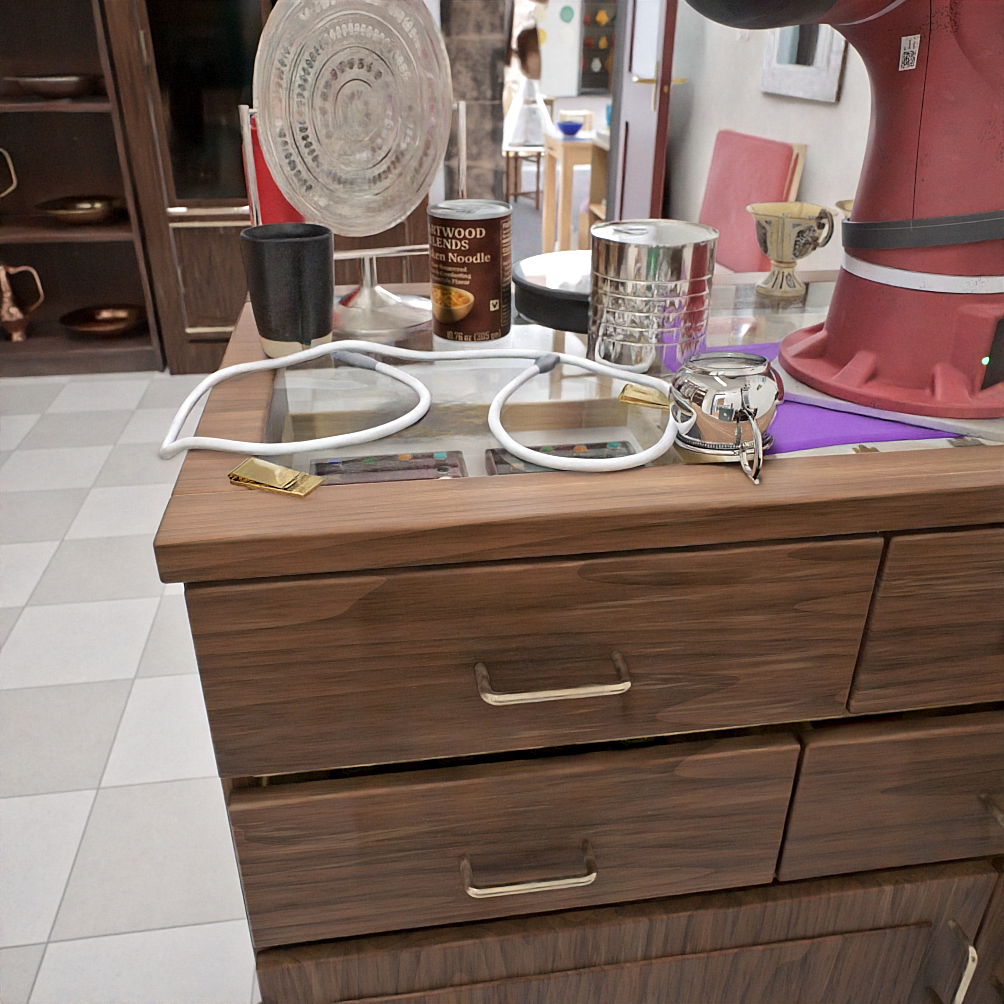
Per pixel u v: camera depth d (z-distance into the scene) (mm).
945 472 588
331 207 853
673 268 697
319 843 629
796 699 633
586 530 542
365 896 661
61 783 1572
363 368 748
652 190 3019
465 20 5343
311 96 787
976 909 780
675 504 547
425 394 683
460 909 682
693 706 621
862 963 785
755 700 627
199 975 1256
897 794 695
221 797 1546
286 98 782
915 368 665
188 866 1419
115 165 3425
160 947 1294
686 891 712
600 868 684
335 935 675
